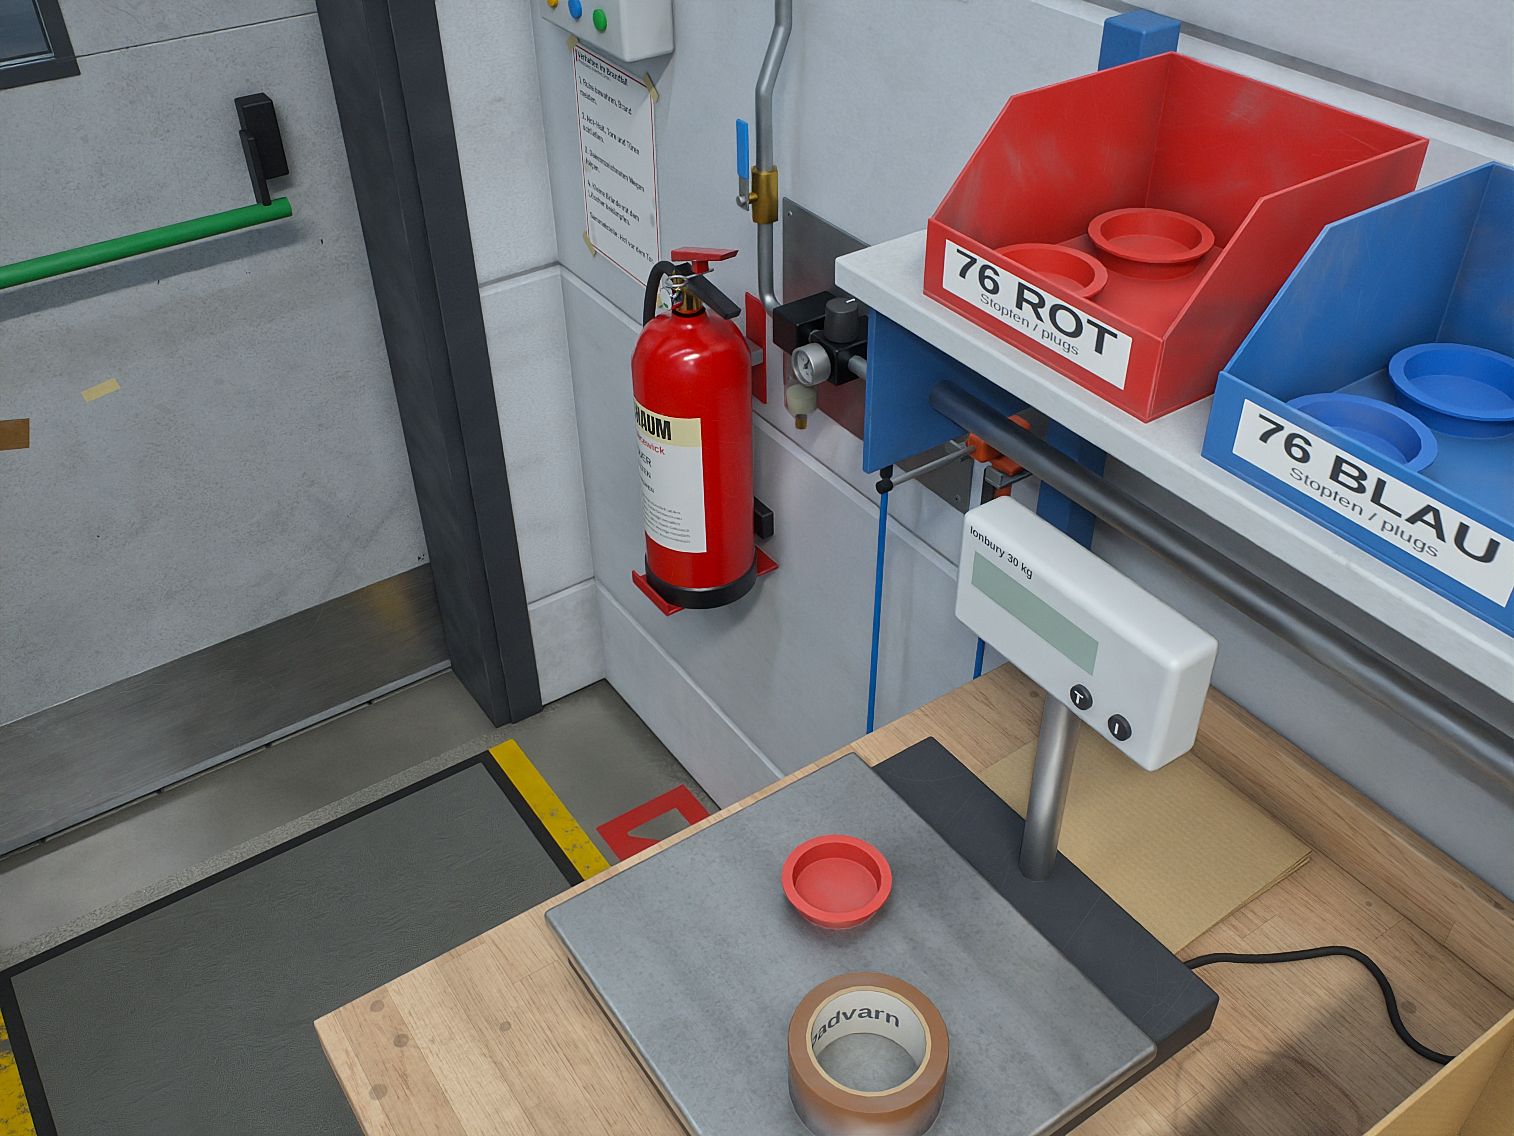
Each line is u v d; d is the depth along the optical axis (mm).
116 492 2133
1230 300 774
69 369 1997
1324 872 1163
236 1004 2115
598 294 2069
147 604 2262
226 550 2295
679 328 1614
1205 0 994
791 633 1929
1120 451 795
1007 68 1183
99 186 1893
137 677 2321
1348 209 795
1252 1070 1020
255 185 1949
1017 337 856
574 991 1081
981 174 890
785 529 1831
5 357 1938
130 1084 2011
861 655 1782
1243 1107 997
